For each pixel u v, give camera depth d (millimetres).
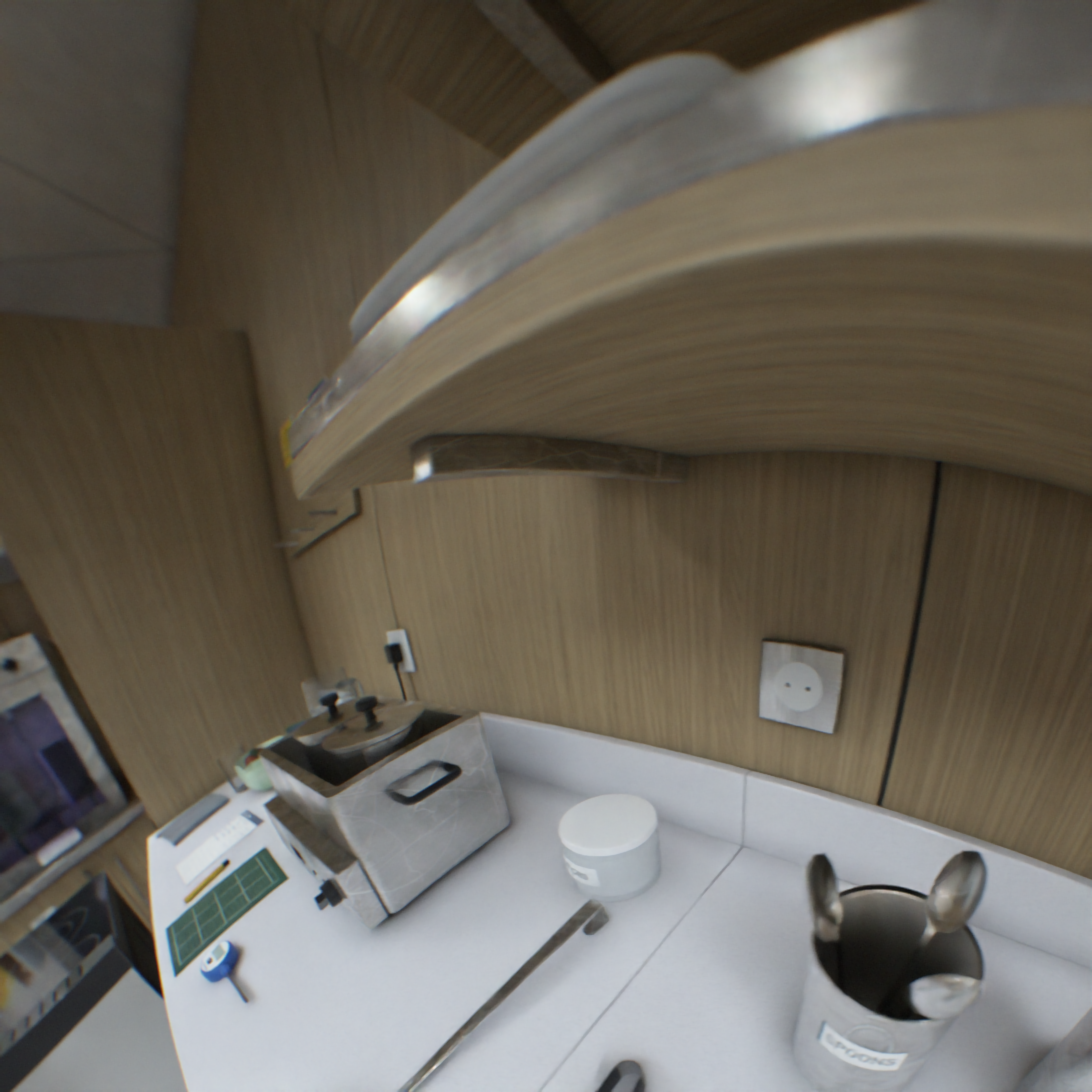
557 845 573
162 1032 431
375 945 433
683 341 96
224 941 387
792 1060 365
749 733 494
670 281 59
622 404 164
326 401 108
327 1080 309
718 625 430
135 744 523
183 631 545
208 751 725
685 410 183
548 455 216
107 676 407
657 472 305
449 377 92
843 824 487
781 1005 405
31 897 458
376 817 397
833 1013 274
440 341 80
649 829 475
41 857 491
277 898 480
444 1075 333
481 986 406
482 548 484
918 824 448
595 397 148
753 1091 344
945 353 85
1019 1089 323
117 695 444
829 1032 287
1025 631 304
